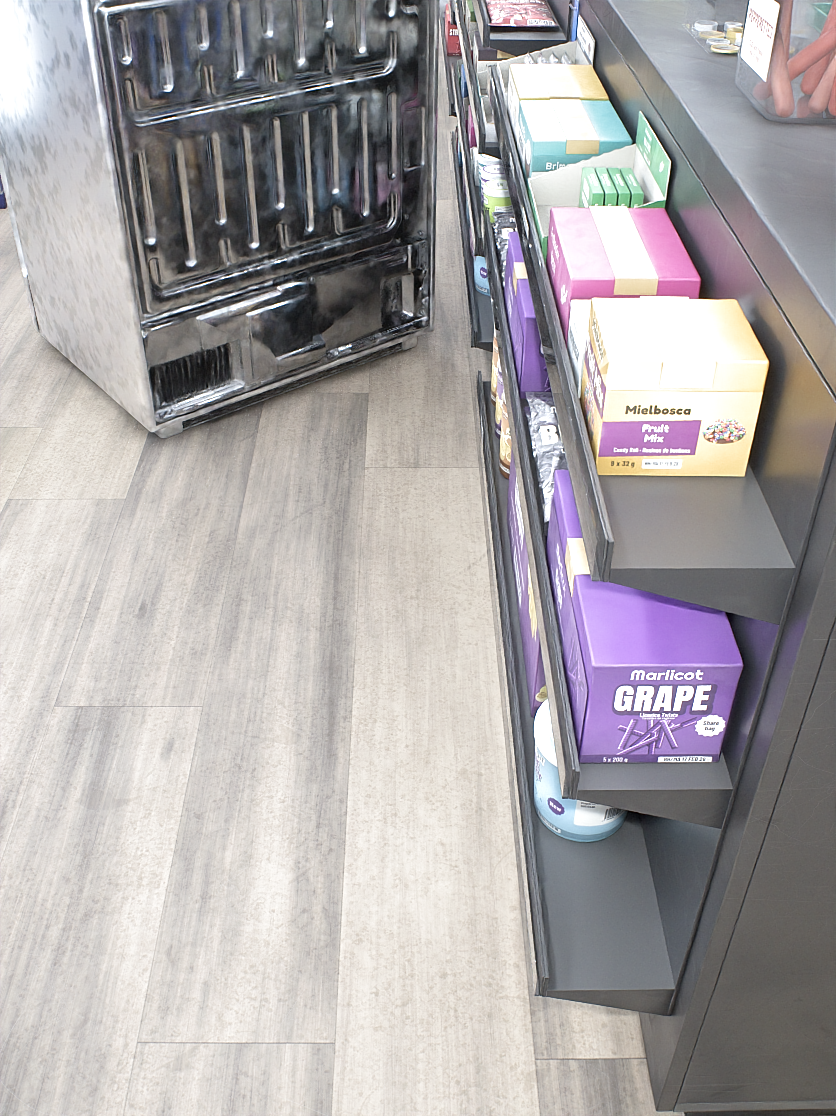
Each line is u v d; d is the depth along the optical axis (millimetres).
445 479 2173
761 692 780
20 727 1644
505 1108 1199
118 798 1539
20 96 2098
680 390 750
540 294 1028
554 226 1006
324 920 1387
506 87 1592
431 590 1903
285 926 1380
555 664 928
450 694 1705
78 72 1843
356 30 2088
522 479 1190
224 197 2079
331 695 1702
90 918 1386
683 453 781
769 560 716
